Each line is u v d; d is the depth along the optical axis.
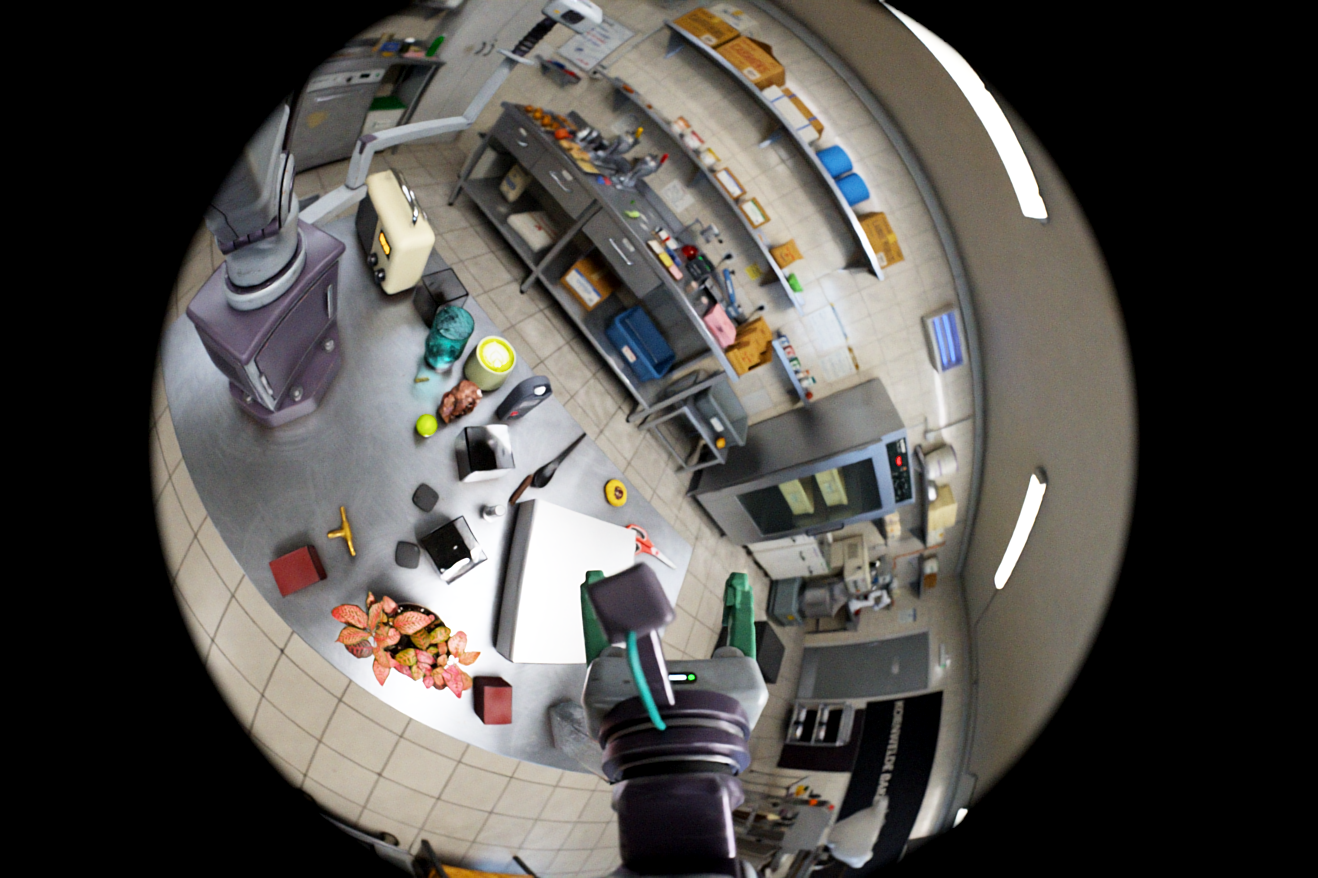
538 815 0.645
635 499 0.764
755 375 2.303
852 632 3.311
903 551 2.798
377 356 0.385
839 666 3.020
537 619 0.405
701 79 0.964
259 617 0.298
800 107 0.797
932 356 1.521
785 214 1.466
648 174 1.438
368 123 0.615
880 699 2.165
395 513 0.357
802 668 3.391
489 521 0.462
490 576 0.443
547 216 1.798
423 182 1.304
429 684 0.230
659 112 1.109
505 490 0.520
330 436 0.298
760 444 2.274
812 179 1.234
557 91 1.185
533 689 0.404
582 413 1.928
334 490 0.287
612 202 1.269
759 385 2.343
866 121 0.774
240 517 0.137
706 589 2.303
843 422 1.801
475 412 0.517
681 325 2.269
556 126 1.093
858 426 1.672
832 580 2.694
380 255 0.340
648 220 1.534
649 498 2.148
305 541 0.226
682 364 2.416
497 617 0.422
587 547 0.523
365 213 0.296
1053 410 0.526
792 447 1.993
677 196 1.628
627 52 0.877
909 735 1.409
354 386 0.345
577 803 0.820
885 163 0.920
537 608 0.412
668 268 1.420
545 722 0.384
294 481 0.234
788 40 0.519
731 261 1.809
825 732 2.284
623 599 0.090
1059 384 0.436
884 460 1.503
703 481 2.399
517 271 1.836
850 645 3.168
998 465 1.359
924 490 2.080
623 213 1.311
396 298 0.426
